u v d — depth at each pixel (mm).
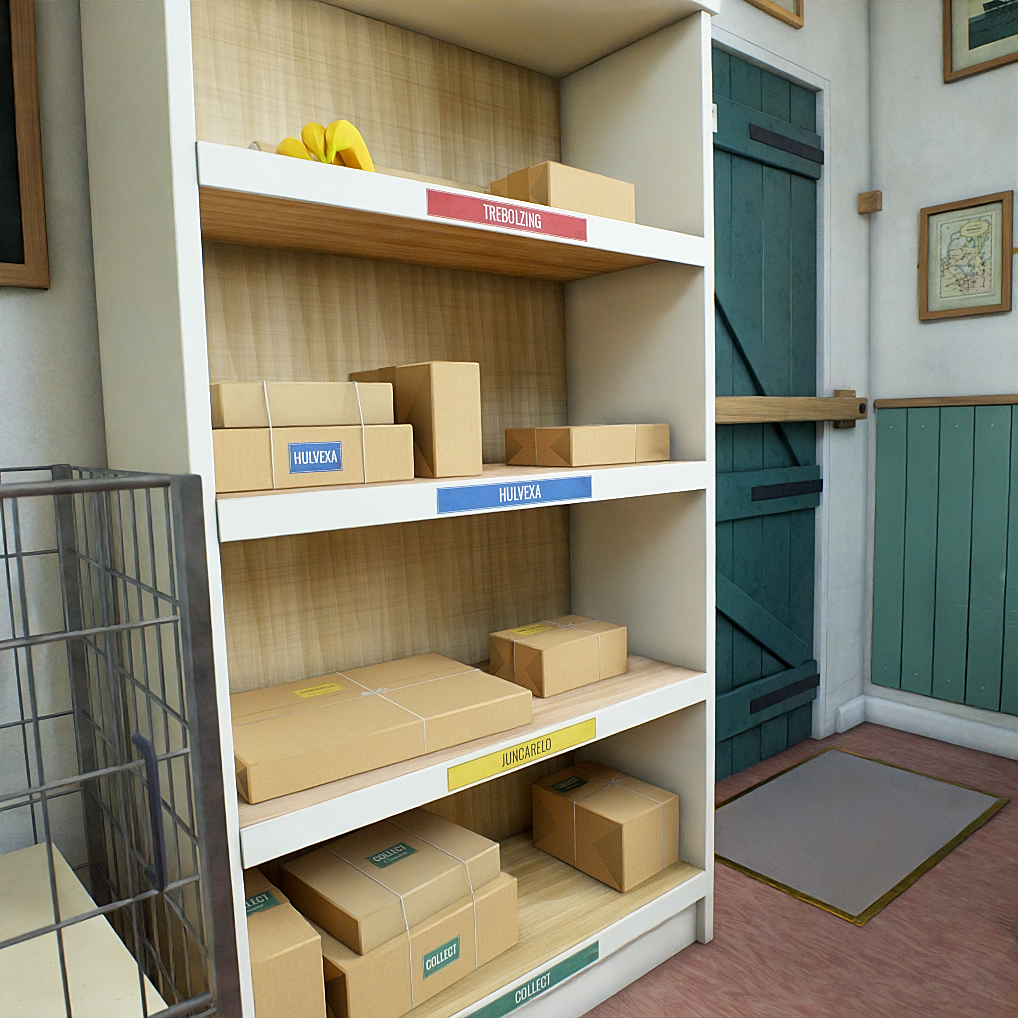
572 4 1386
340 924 1184
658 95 1501
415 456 1224
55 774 1199
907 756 2450
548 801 1642
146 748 652
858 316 2593
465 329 1581
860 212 2547
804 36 2315
